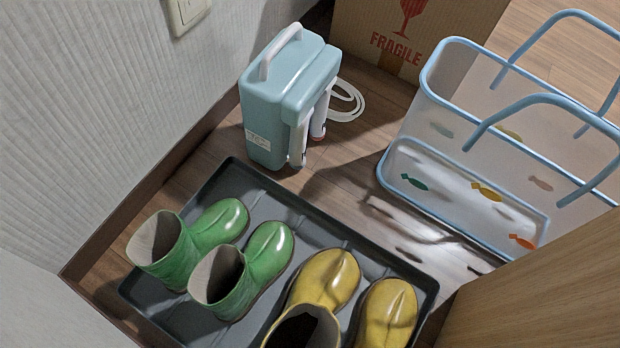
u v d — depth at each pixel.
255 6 0.584
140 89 0.455
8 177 0.339
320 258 0.548
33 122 0.336
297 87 0.482
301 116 0.492
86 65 0.360
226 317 0.486
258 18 0.613
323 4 0.810
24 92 0.310
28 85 0.310
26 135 0.335
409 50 0.709
